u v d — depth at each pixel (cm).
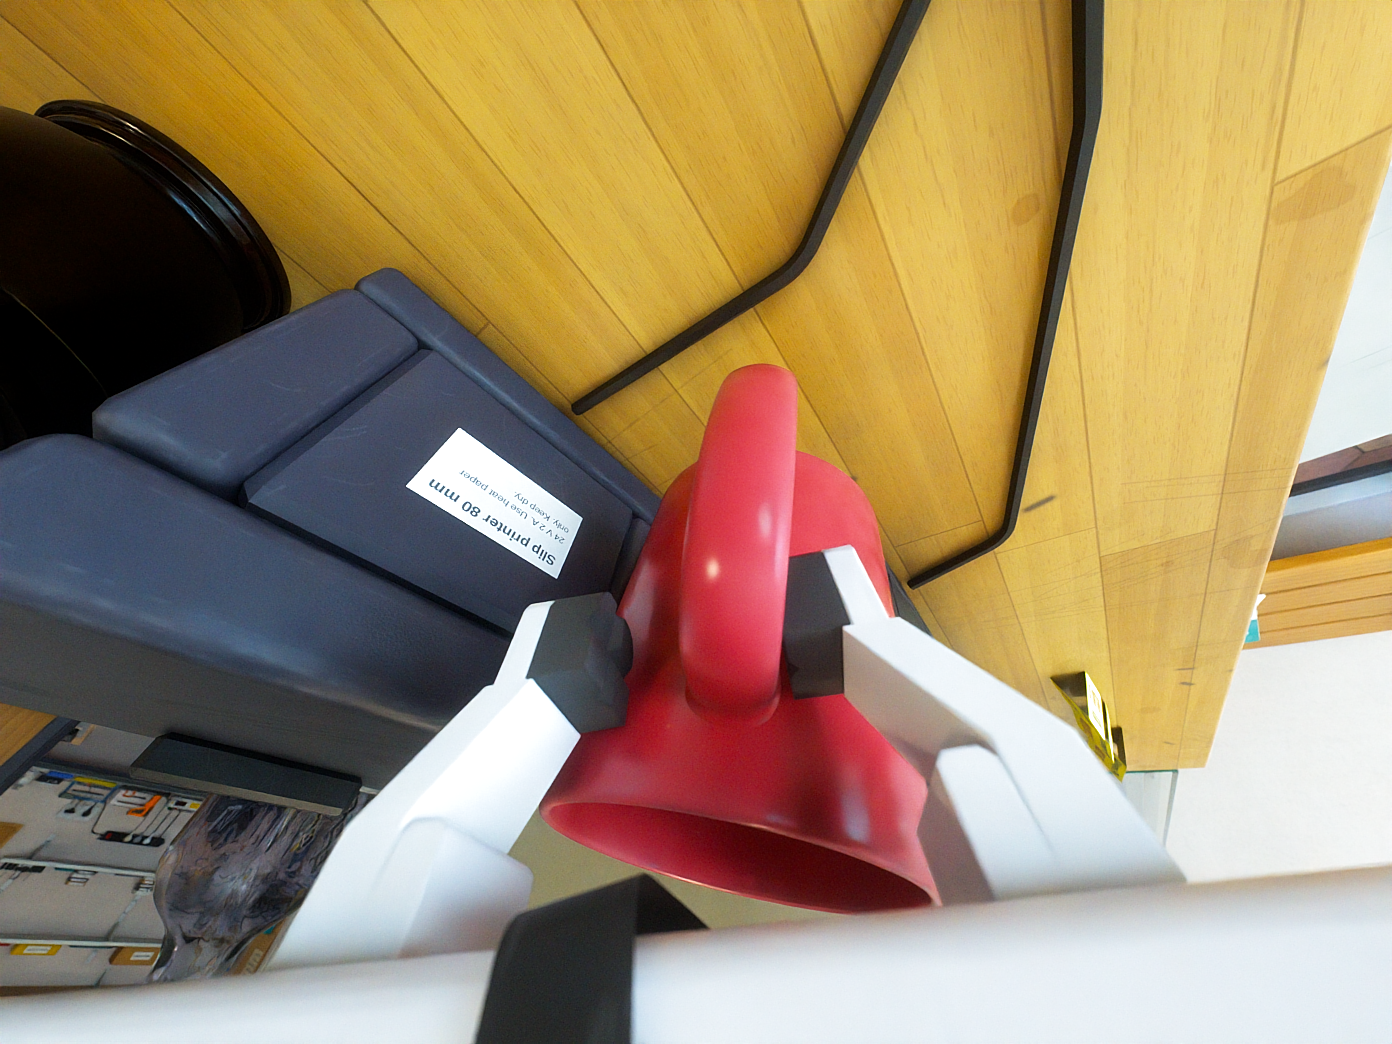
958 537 20.7
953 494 18.7
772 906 15.3
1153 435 15.7
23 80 11.5
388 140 11.7
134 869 307.4
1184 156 10.3
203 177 12.4
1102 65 9.1
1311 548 114.2
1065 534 19.8
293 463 9.4
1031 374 14.1
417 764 5.2
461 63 10.4
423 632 10.1
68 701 11.2
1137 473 17.0
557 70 10.3
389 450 11.2
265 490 8.9
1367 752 90.6
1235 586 21.2
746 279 13.3
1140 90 9.6
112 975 287.3
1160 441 15.8
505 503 13.2
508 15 9.8
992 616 25.2
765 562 5.2
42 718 89.1
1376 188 10.4
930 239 12.0
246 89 11.2
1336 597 90.4
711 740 6.4
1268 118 9.7
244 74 11.0
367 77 10.8
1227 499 17.4
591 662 6.2
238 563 8.1
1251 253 11.5
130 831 311.3
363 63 10.6
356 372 11.3
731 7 9.3
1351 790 89.0
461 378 13.9
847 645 5.6
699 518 5.4
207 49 10.7
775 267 13.0
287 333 10.4
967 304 13.2
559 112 10.9
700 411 17.0
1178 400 14.7
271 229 13.7
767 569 5.2
